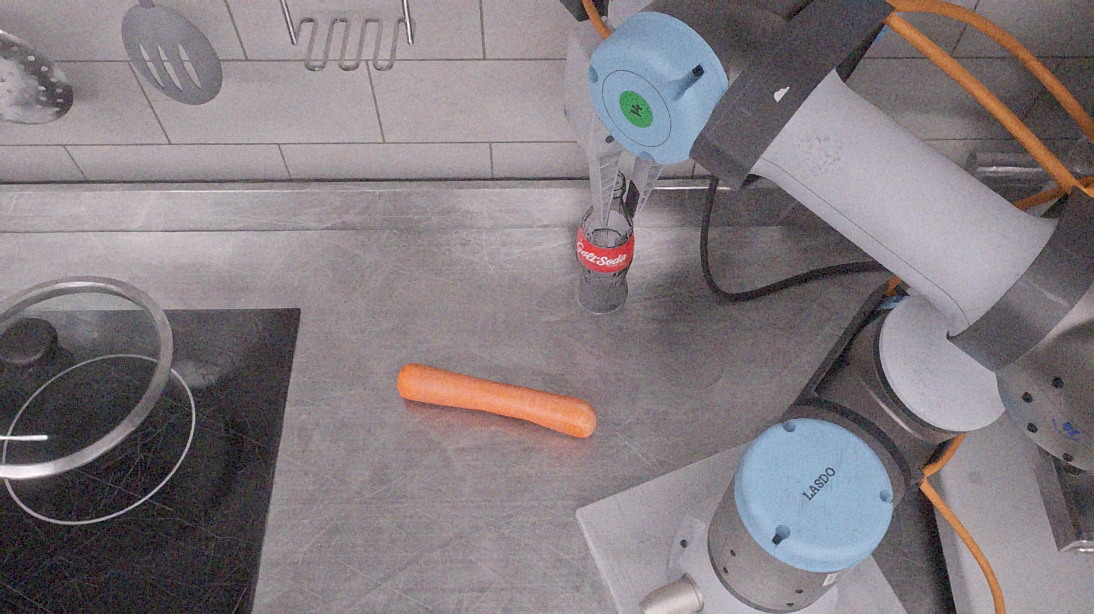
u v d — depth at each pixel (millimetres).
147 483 718
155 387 658
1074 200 340
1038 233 322
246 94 750
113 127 780
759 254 863
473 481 727
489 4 676
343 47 613
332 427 753
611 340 805
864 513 486
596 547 680
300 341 800
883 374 525
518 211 856
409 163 829
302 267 847
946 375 495
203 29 690
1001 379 341
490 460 738
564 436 751
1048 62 739
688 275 848
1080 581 638
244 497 713
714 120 347
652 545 682
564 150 818
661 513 696
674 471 717
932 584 685
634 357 796
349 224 868
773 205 857
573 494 722
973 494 674
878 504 489
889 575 688
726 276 848
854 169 338
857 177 338
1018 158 576
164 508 707
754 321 819
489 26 694
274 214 852
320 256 854
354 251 858
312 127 785
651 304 828
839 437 512
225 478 722
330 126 785
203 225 864
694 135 349
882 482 497
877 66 738
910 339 515
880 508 488
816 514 486
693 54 339
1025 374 326
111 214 846
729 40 346
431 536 701
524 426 756
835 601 638
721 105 346
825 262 859
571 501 719
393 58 607
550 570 687
